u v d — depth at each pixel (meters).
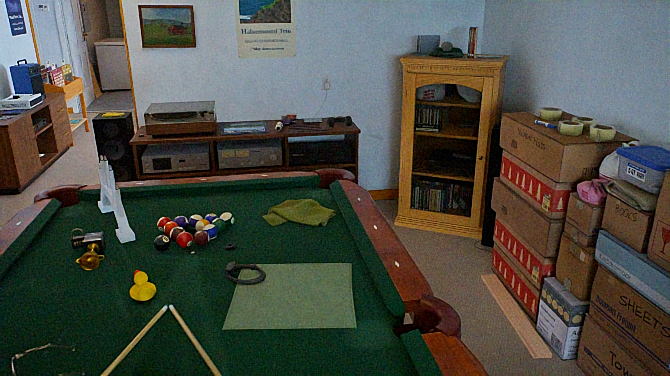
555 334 2.441
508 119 2.830
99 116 3.519
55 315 1.452
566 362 2.389
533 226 2.607
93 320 1.429
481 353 2.453
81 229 1.829
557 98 3.068
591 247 2.289
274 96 3.855
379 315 1.443
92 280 1.629
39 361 1.270
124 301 1.516
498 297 2.868
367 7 3.751
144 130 3.596
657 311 1.880
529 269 2.690
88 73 8.232
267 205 2.198
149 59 3.617
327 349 1.306
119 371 1.235
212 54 3.678
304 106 3.920
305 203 2.138
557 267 2.486
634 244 2.004
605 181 2.233
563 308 2.363
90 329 1.390
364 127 4.059
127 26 3.521
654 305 1.893
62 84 5.833
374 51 3.869
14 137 4.331
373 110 4.024
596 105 2.731
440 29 3.898
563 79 2.998
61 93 5.531
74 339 1.350
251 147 3.541
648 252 1.934
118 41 8.939
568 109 2.970
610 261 2.119
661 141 2.318
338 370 1.233
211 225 1.878
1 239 1.814
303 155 3.597
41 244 1.867
